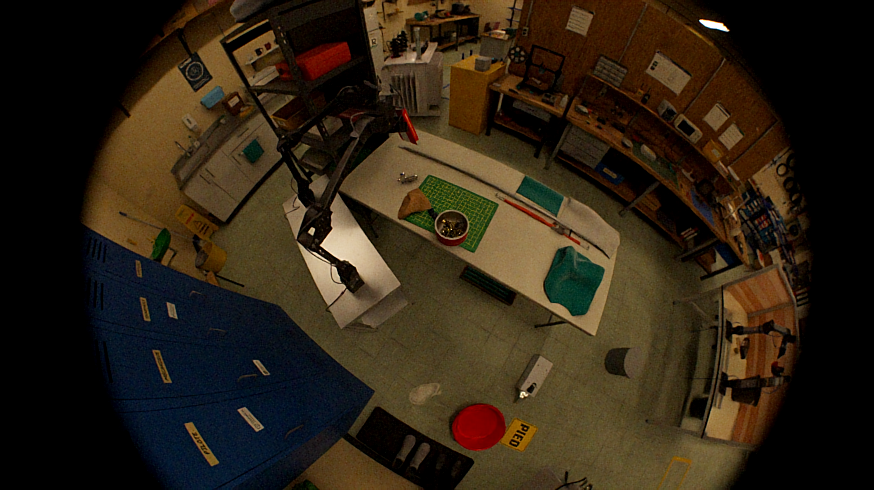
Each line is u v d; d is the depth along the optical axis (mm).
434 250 1902
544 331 1653
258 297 1694
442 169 1302
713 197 1282
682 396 1299
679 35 558
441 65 2210
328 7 491
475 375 1531
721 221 1262
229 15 687
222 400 412
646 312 1689
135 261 374
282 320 1451
